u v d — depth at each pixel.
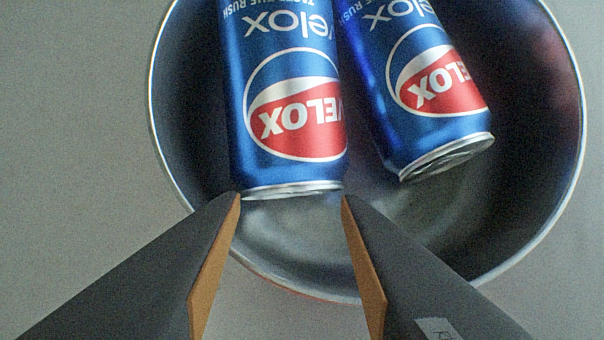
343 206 0.163
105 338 0.073
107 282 0.092
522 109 0.236
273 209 0.239
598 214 0.277
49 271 0.242
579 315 0.255
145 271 0.098
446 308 0.088
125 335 0.074
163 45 0.195
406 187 0.249
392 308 0.089
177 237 0.119
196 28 0.222
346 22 0.223
